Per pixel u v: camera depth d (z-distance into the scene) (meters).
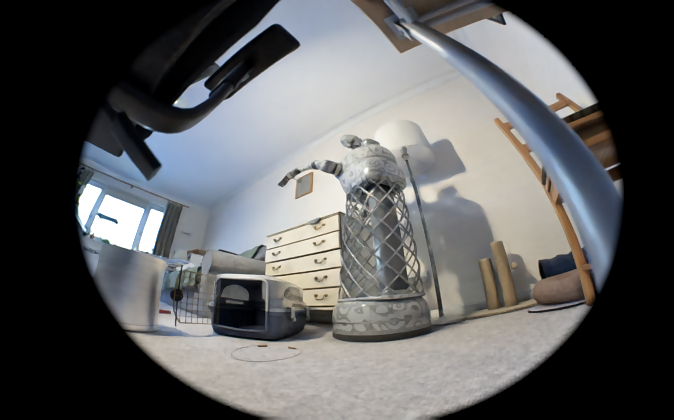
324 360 0.408
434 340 0.536
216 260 1.393
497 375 0.189
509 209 1.178
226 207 3.923
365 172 1.032
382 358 0.405
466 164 1.491
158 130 0.209
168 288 1.871
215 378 0.221
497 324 0.562
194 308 1.313
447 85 1.927
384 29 0.376
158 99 0.179
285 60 1.752
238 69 0.335
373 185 1.068
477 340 0.423
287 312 0.744
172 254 3.437
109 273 0.398
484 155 1.425
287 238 1.584
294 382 0.253
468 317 0.847
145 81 0.158
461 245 1.281
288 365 0.354
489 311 0.838
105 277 0.386
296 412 0.151
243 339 0.617
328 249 1.299
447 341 0.489
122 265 0.434
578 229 0.092
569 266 0.669
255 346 0.523
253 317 1.046
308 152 2.876
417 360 0.354
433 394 0.180
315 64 1.831
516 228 1.105
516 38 0.780
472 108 1.640
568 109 0.772
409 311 0.694
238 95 2.061
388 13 0.337
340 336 0.698
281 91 2.097
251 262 1.632
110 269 0.405
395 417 0.136
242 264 1.549
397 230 0.966
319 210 2.228
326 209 2.173
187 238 3.837
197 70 0.186
